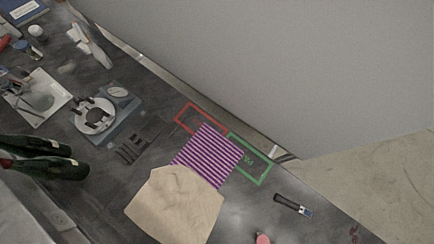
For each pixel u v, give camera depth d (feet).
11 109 2.836
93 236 2.149
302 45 1.197
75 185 2.474
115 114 2.576
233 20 1.388
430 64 0.862
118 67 3.124
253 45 1.465
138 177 2.520
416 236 4.916
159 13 1.933
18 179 1.927
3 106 2.851
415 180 5.410
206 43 1.840
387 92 1.096
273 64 1.496
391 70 0.987
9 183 0.966
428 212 5.120
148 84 3.019
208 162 2.586
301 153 2.519
